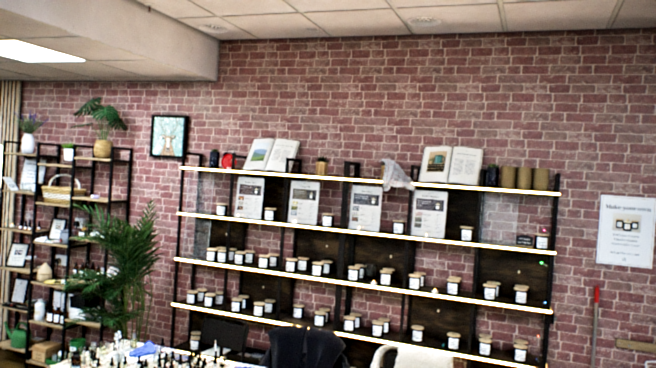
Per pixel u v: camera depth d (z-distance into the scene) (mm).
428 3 3059
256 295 4147
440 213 3501
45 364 4633
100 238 3912
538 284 3436
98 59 3736
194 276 4346
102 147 4480
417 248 3734
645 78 3254
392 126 3803
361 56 3888
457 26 3472
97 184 4735
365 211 3676
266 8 3360
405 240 3741
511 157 3521
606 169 3325
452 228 3628
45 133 4954
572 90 3396
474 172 3491
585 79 3370
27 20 2775
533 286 3446
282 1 3200
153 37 3574
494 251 3532
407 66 3769
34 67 4267
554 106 3432
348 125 3919
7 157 5082
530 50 3485
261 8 3367
